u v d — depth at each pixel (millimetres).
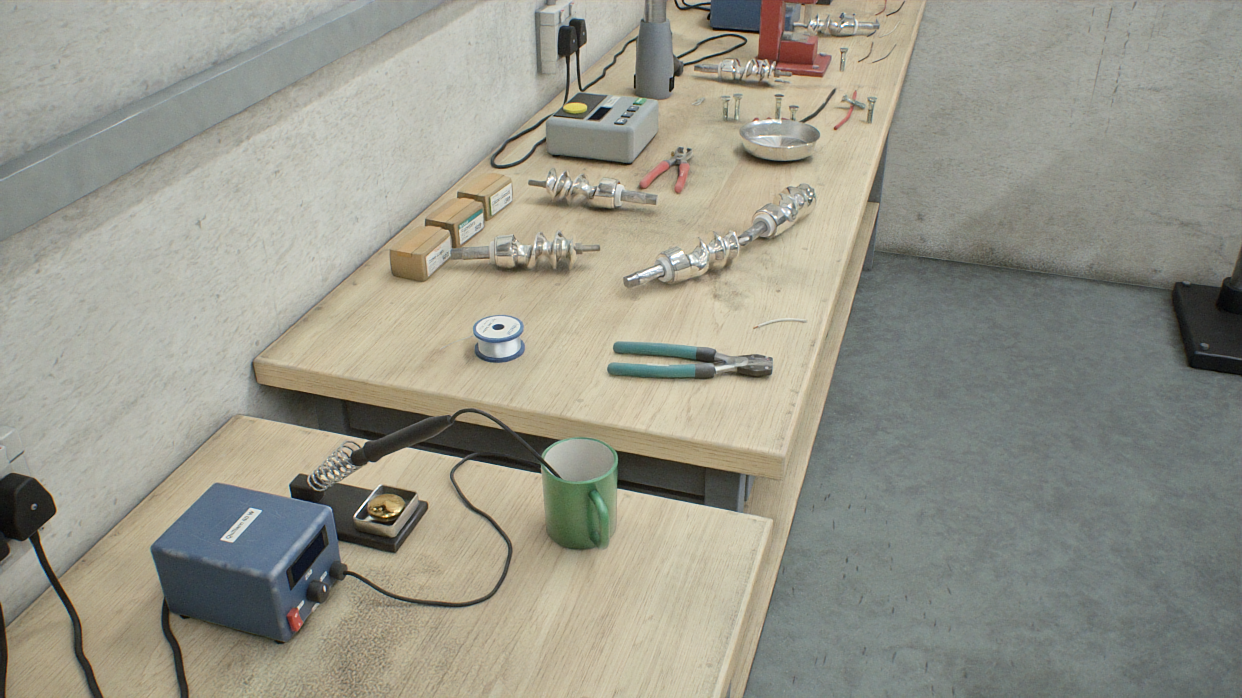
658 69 2259
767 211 1681
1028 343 3184
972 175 3485
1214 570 2351
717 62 2533
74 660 1026
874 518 2508
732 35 2724
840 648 2165
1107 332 3239
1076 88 3255
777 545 2065
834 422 2841
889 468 2671
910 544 2431
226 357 1354
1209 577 2332
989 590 2304
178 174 1214
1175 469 2661
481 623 1070
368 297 1546
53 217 1049
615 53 2599
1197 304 3274
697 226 1749
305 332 1461
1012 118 3357
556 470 1182
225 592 1024
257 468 1285
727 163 1985
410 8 1603
